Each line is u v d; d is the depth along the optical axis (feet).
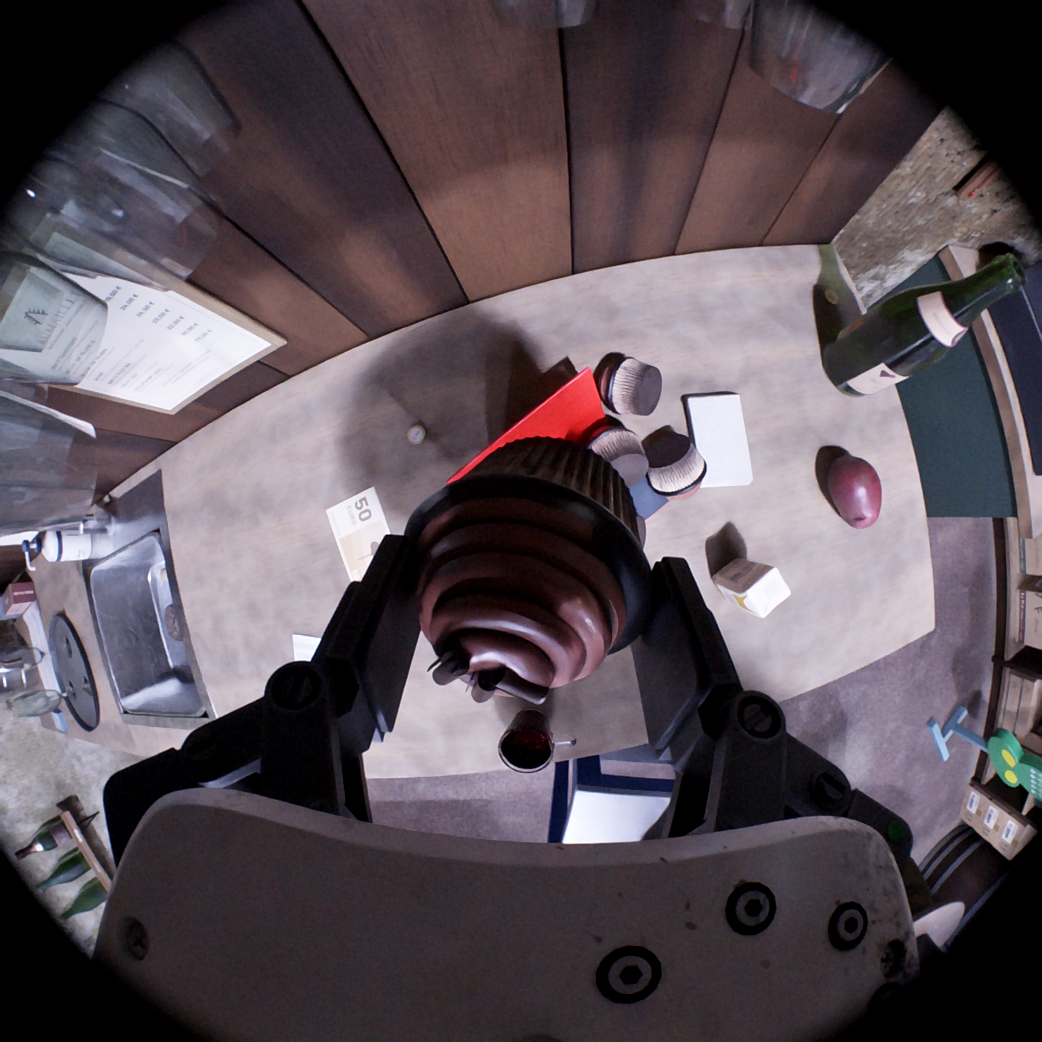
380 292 1.295
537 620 0.244
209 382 1.373
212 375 1.334
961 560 3.639
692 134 0.742
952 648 3.660
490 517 0.276
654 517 1.444
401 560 0.289
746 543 1.394
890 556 1.288
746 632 1.398
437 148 0.728
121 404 1.205
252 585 1.701
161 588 2.551
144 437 1.562
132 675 2.153
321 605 1.643
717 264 1.372
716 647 0.229
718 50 0.425
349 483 1.610
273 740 0.166
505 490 0.268
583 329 1.463
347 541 1.607
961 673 3.607
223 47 0.240
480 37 0.417
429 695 1.581
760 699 0.206
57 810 2.111
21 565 2.222
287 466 1.656
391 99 0.539
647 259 1.436
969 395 1.452
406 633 0.305
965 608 3.618
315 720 0.180
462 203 0.961
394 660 0.273
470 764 1.564
